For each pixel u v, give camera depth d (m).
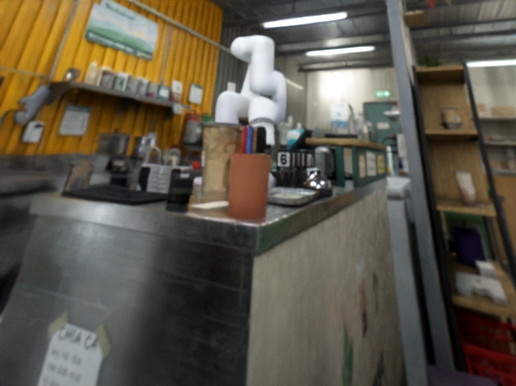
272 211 0.592
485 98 5.811
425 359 1.576
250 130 0.587
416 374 1.563
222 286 0.476
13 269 1.886
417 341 1.601
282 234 0.541
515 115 5.240
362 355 0.880
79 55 2.585
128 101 2.832
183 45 3.785
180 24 3.728
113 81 2.677
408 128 1.753
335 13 3.949
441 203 1.754
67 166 1.909
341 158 1.136
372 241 1.203
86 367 0.512
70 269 0.594
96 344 0.519
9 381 0.558
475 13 4.467
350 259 0.914
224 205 0.626
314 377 0.600
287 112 6.180
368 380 0.894
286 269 0.561
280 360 0.502
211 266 0.494
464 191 1.727
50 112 2.347
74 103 2.514
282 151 0.983
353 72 7.012
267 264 0.506
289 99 6.369
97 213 0.607
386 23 4.880
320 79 7.258
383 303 1.209
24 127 2.188
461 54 6.092
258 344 0.456
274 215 0.556
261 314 0.472
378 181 1.438
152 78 3.277
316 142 1.191
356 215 1.047
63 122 2.391
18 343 0.579
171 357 0.469
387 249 1.453
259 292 0.475
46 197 0.676
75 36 2.600
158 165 0.781
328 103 6.962
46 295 0.594
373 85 6.724
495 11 4.380
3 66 2.129
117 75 2.691
